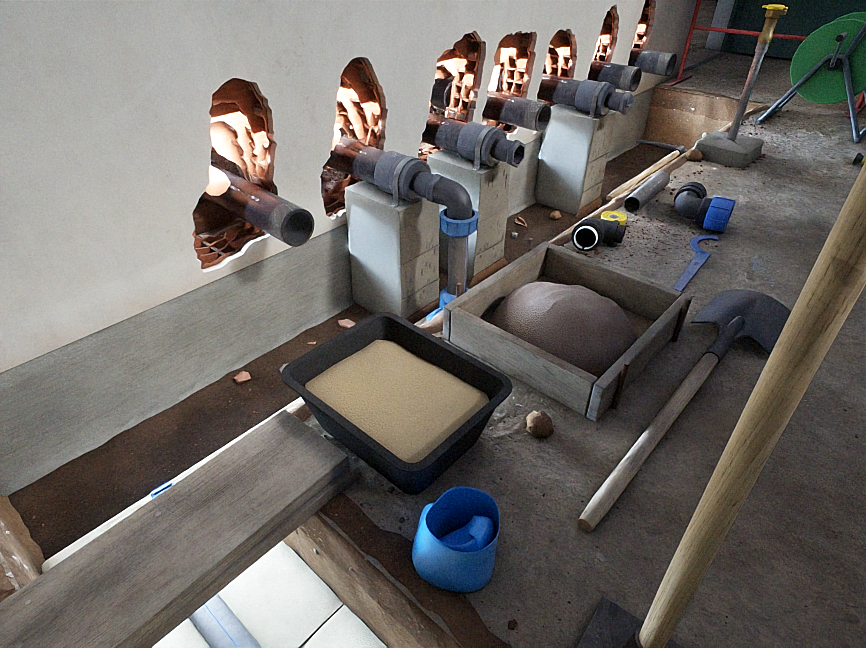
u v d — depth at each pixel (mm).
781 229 1915
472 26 2024
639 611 878
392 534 978
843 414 1221
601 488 1026
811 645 843
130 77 1269
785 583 917
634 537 980
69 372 1431
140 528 920
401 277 1856
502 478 1078
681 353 1383
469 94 2272
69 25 1151
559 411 1222
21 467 1437
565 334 1294
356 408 1072
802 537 984
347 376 1143
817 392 1275
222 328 1728
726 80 3528
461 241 1699
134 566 868
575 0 2438
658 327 1302
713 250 1798
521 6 2183
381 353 1206
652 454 1128
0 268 1232
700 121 3332
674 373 1324
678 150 3316
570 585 910
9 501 1408
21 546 1210
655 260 1747
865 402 1251
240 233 1728
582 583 913
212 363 1750
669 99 3394
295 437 1076
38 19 1112
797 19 3821
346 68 1776
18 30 1097
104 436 1564
